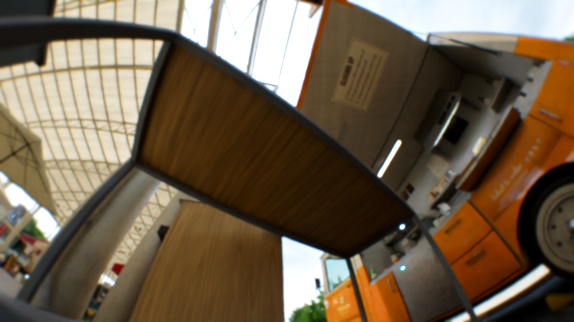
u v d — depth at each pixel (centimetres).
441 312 83.1
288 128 49.5
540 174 43.7
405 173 221.2
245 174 58.7
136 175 92.3
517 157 57.2
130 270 56.5
